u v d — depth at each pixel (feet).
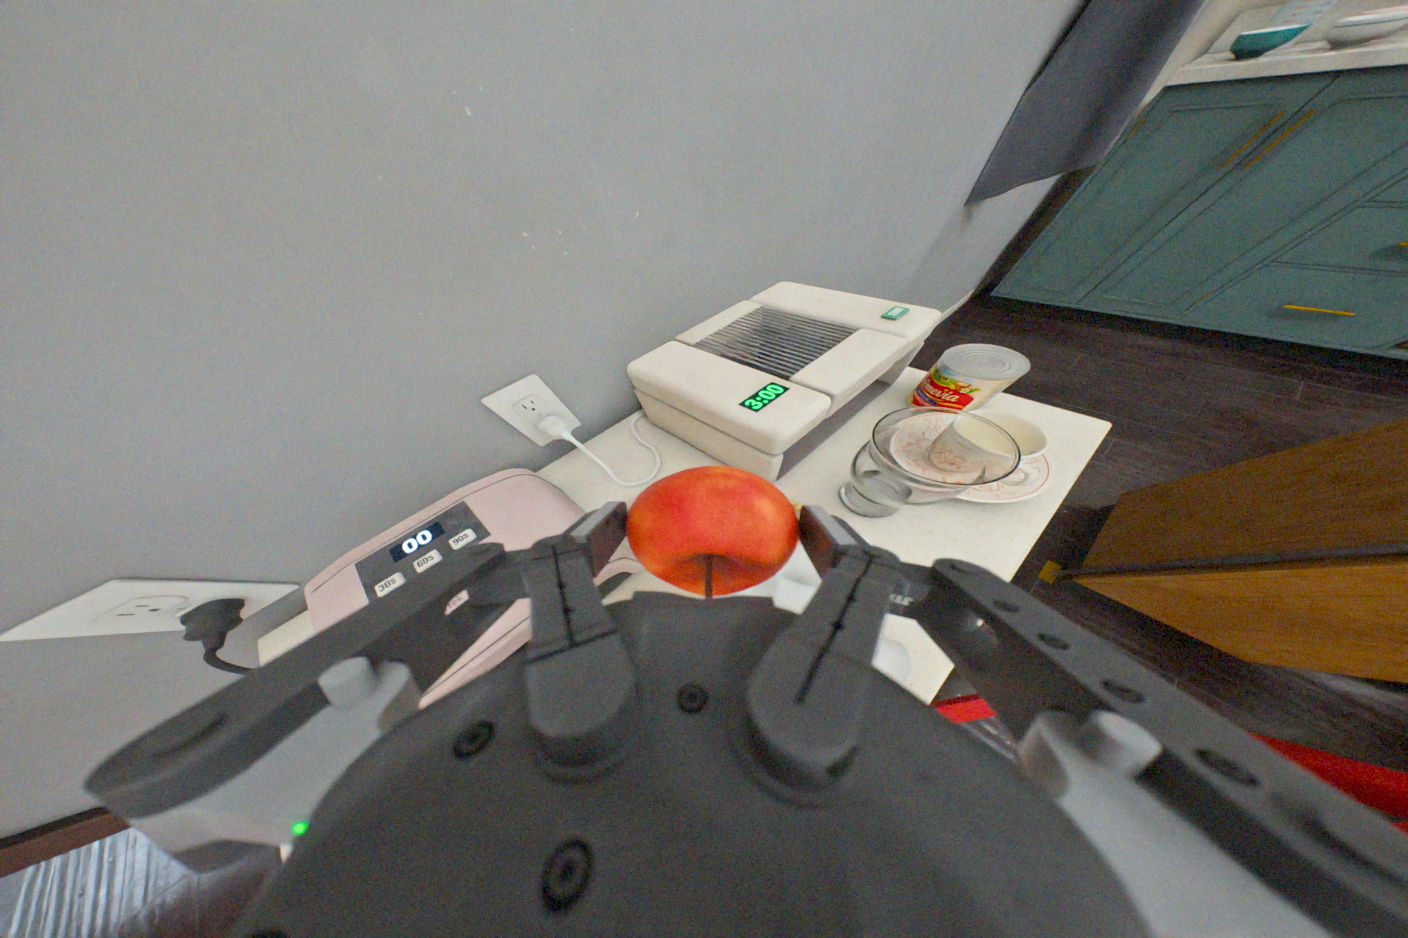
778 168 1.181
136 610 0.804
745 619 0.188
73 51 0.390
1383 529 1.443
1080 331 4.844
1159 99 3.200
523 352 1.025
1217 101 3.037
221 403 0.671
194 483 0.728
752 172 1.121
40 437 0.558
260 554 0.924
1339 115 2.774
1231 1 3.163
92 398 0.565
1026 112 2.117
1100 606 2.627
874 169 1.549
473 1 0.543
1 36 0.364
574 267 0.948
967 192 2.481
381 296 0.719
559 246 0.884
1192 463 3.304
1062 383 4.224
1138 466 3.357
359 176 0.589
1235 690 2.224
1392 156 2.767
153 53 0.418
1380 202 2.945
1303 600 1.652
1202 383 3.939
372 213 0.629
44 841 1.053
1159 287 4.137
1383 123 2.699
